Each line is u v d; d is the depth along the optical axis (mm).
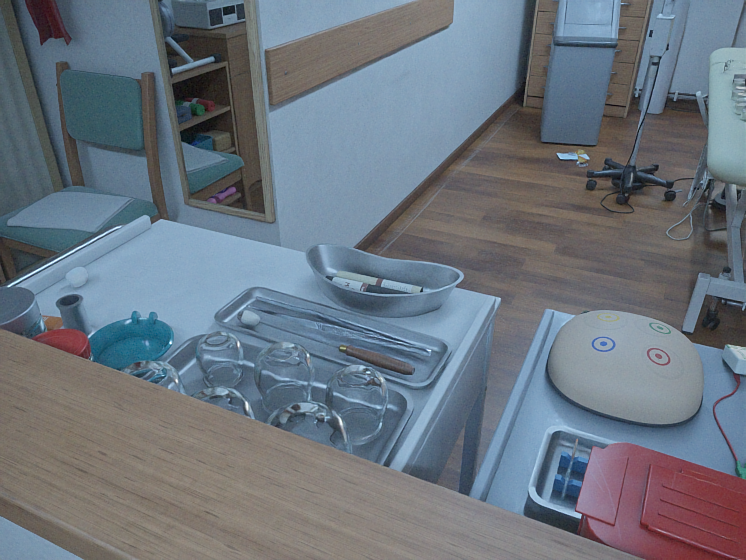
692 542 361
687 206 3135
